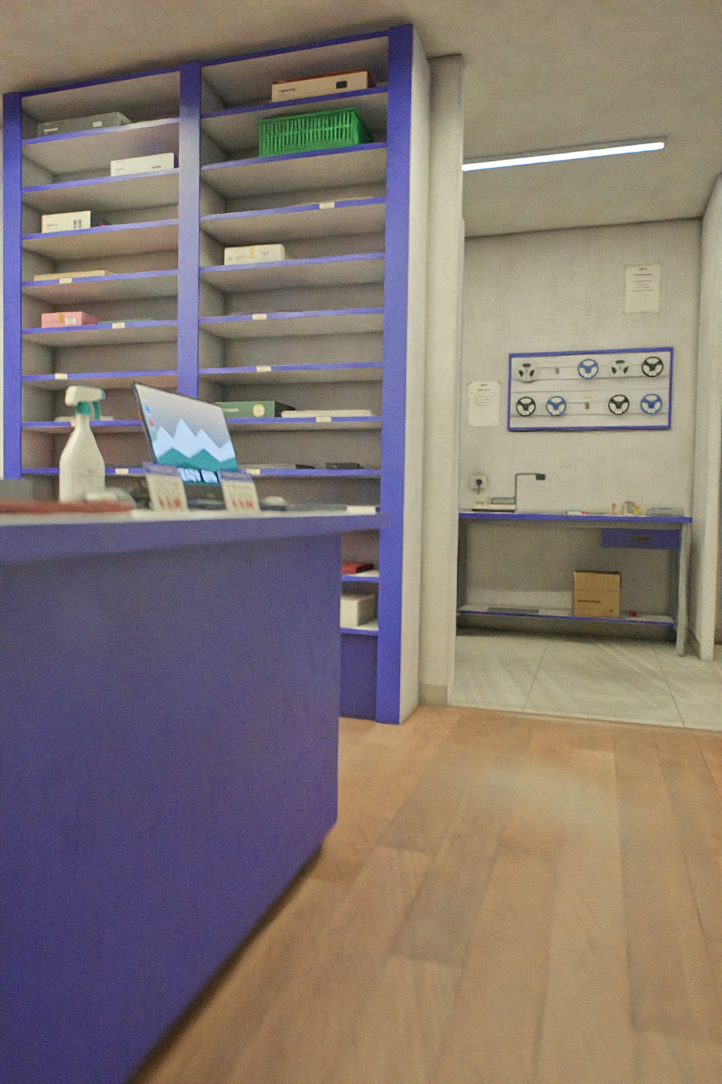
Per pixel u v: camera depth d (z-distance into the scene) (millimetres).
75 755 897
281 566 1470
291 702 1538
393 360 2833
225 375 3108
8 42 3019
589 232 4890
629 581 4885
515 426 5043
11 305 3326
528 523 4522
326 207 2903
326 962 1380
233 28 2905
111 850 970
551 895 1633
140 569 1015
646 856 1822
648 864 1782
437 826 1973
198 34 2946
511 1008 1262
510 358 5036
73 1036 908
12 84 3325
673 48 2983
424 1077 1107
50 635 850
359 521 1638
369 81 2898
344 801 2128
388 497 2855
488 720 2961
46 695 847
